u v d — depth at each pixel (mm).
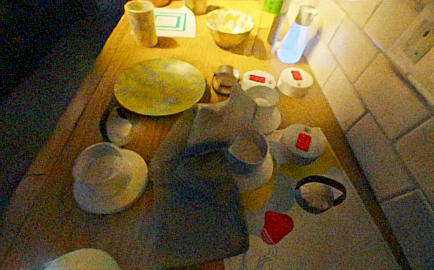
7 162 1296
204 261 272
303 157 346
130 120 414
